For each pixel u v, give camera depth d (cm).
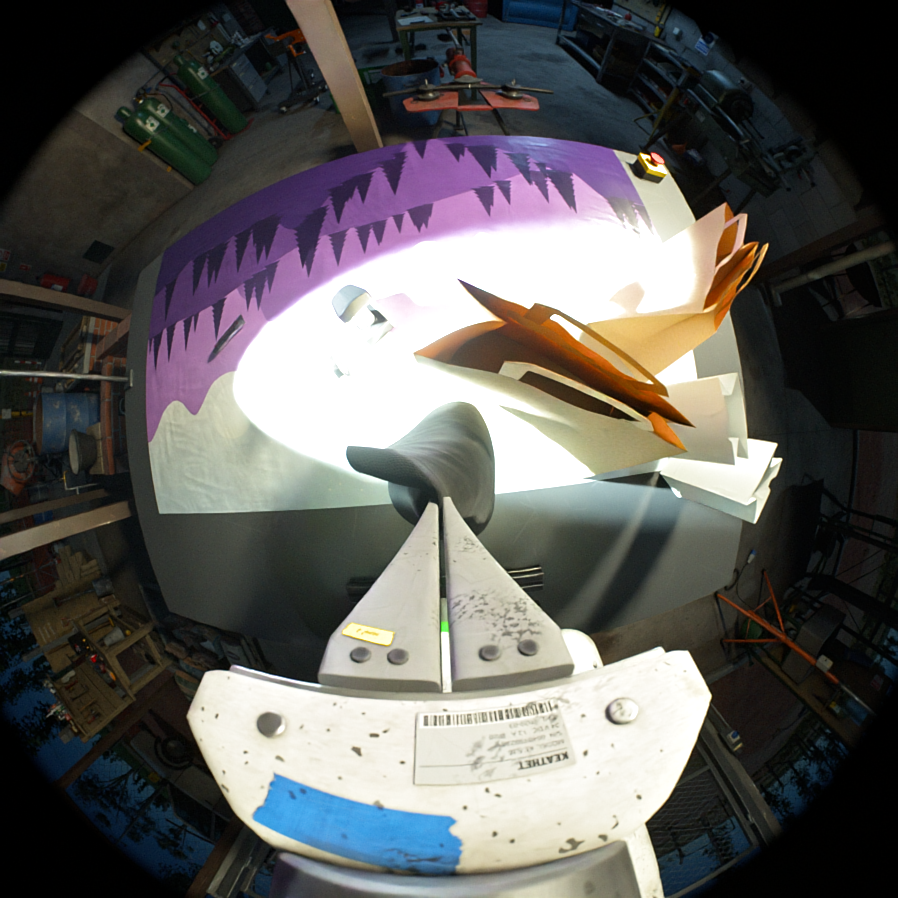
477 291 28.5
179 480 61.6
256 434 58.0
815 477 119.5
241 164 131.4
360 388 55.2
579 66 87.2
